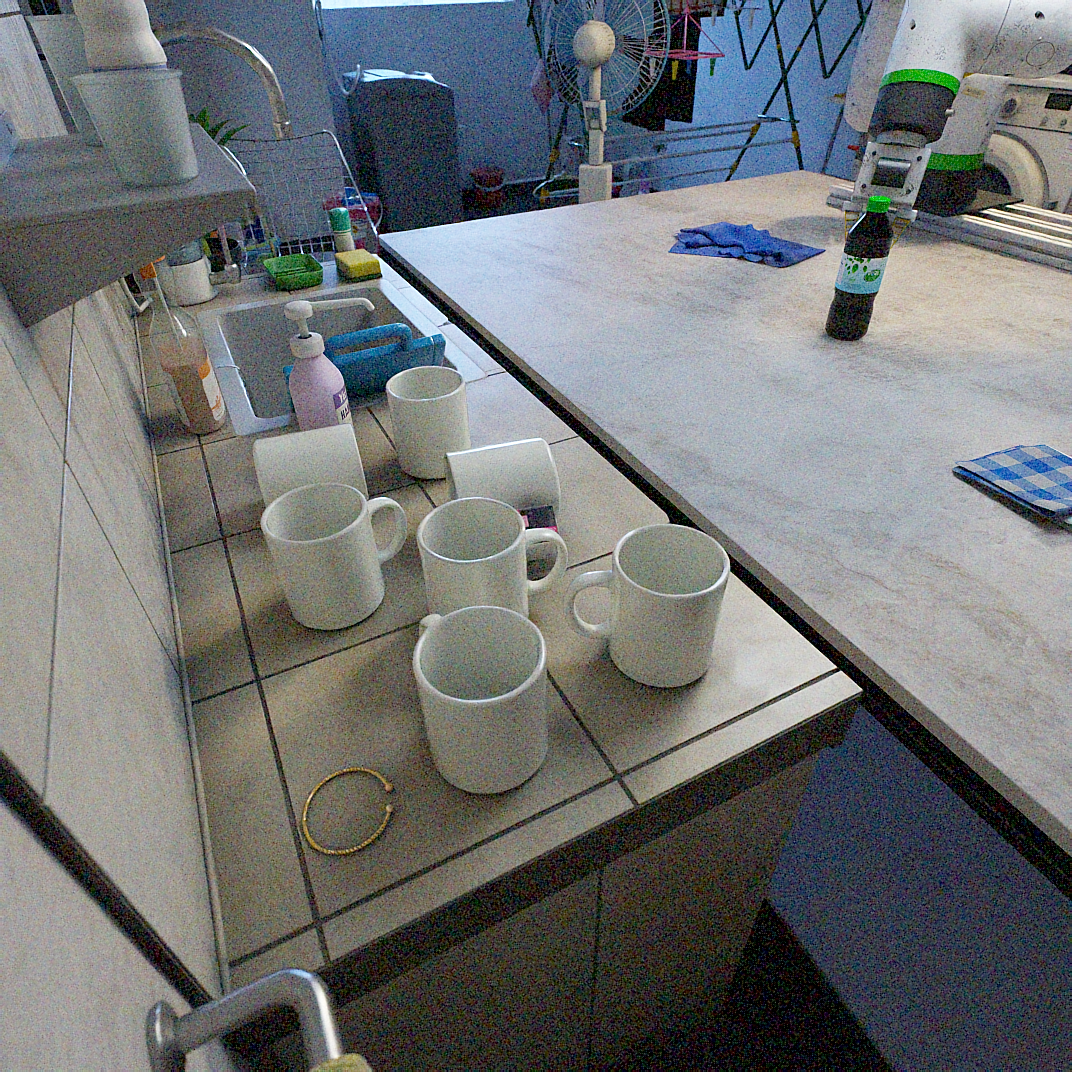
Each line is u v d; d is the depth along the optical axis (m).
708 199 1.825
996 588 0.651
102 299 0.824
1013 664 0.579
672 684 0.512
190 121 3.658
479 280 1.372
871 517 0.741
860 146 2.682
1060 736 0.524
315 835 0.436
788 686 0.517
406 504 0.713
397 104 3.900
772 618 0.573
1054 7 0.894
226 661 0.552
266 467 0.641
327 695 0.522
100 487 0.477
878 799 1.105
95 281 0.420
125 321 0.999
